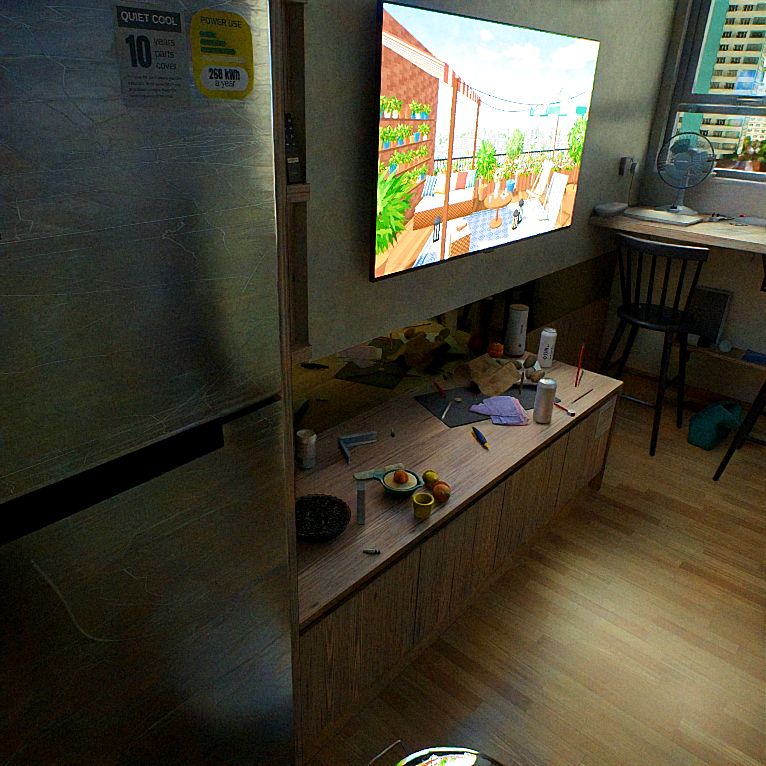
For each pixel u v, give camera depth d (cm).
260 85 78.6
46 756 85.1
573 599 220.9
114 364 74.8
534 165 241.8
